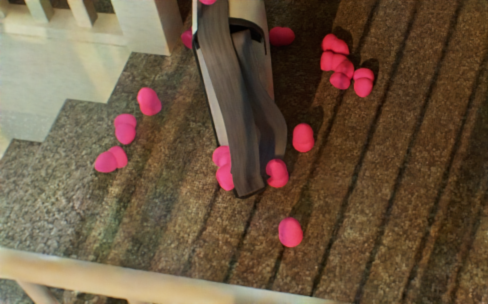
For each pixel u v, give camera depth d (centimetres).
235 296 35.5
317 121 138.3
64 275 36.4
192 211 126.5
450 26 153.3
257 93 114.0
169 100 142.2
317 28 153.7
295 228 118.5
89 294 117.2
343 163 132.2
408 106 140.1
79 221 125.7
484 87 142.7
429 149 133.7
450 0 158.3
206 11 107.3
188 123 138.6
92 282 36.2
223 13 107.1
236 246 122.2
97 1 160.5
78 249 122.3
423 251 120.9
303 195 128.1
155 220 125.5
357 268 119.2
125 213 126.5
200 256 121.1
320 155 133.4
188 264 120.2
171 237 123.4
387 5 157.6
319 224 124.5
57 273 36.5
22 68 163.6
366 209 126.1
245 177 120.5
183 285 35.8
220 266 119.9
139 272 36.5
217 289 35.7
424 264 119.5
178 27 152.3
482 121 137.5
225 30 105.6
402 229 123.6
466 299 115.5
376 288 117.0
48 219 149.5
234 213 126.1
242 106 111.5
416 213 125.4
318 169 131.5
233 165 118.4
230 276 118.8
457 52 148.7
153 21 142.3
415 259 120.0
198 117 139.4
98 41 152.3
